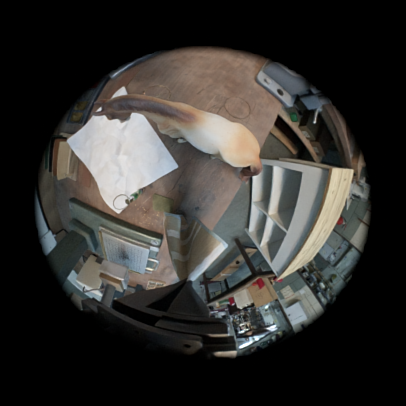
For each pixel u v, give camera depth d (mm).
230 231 1496
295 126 553
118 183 194
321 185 337
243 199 1284
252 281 902
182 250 148
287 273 686
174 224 147
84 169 165
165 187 228
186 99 147
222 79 125
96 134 130
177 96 141
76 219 194
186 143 193
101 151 146
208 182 236
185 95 142
